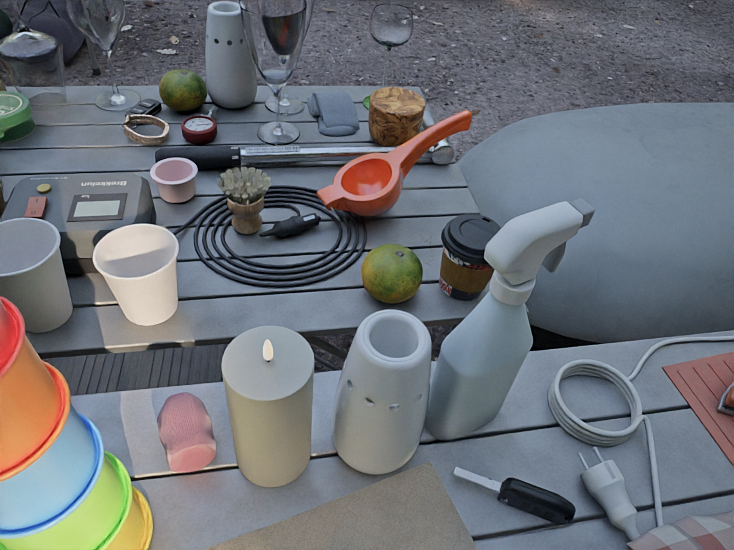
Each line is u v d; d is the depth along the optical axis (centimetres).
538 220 41.3
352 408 47.3
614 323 105.4
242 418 44.3
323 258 77.2
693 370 67.4
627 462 58.0
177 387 58.7
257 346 45.0
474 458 56.6
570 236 43.2
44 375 31.8
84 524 38.2
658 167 112.9
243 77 98.0
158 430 51.6
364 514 51.4
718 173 113.5
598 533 52.4
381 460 50.6
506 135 126.1
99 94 101.4
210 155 86.7
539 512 52.1
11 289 57.4
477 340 47.9
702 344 70.8
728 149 121.0
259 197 74.3
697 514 54.7
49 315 62.6
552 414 61.2
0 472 30.5
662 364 67.8
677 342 70.2
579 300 104.5
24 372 29.4
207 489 51.6
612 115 128.6
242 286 72.3
